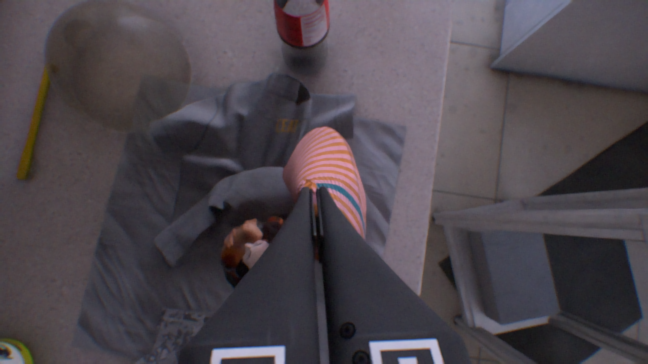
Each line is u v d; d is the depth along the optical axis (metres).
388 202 0.461
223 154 0.455
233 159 0.452
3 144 0.452
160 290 0.444
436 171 1.383
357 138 0.467
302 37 0.368
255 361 0.089
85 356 0.436
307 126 0.447
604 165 1.403
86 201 0.450
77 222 0.448
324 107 0.465
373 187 0.462
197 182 0.449
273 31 0.475
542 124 1.411
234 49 0.472
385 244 0.458
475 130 1.401
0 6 0.466
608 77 1.354
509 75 1.422
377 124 0.469
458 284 1.222
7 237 0.444
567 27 1.087
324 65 0.474
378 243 0.457
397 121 0.471
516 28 1.252
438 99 0.476
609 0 0.946
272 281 0.108
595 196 0.913
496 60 1.371
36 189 0.449
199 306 0.444
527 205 1.218
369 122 0.469
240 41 0.473
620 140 1.413
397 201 0.463
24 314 0.437
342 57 0.476
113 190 0.452
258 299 0.103
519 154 1.399
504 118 1.409
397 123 0.471
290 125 0.442
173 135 0.434
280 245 0.120
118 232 0.448
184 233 0.432
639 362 0.871
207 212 0.438
